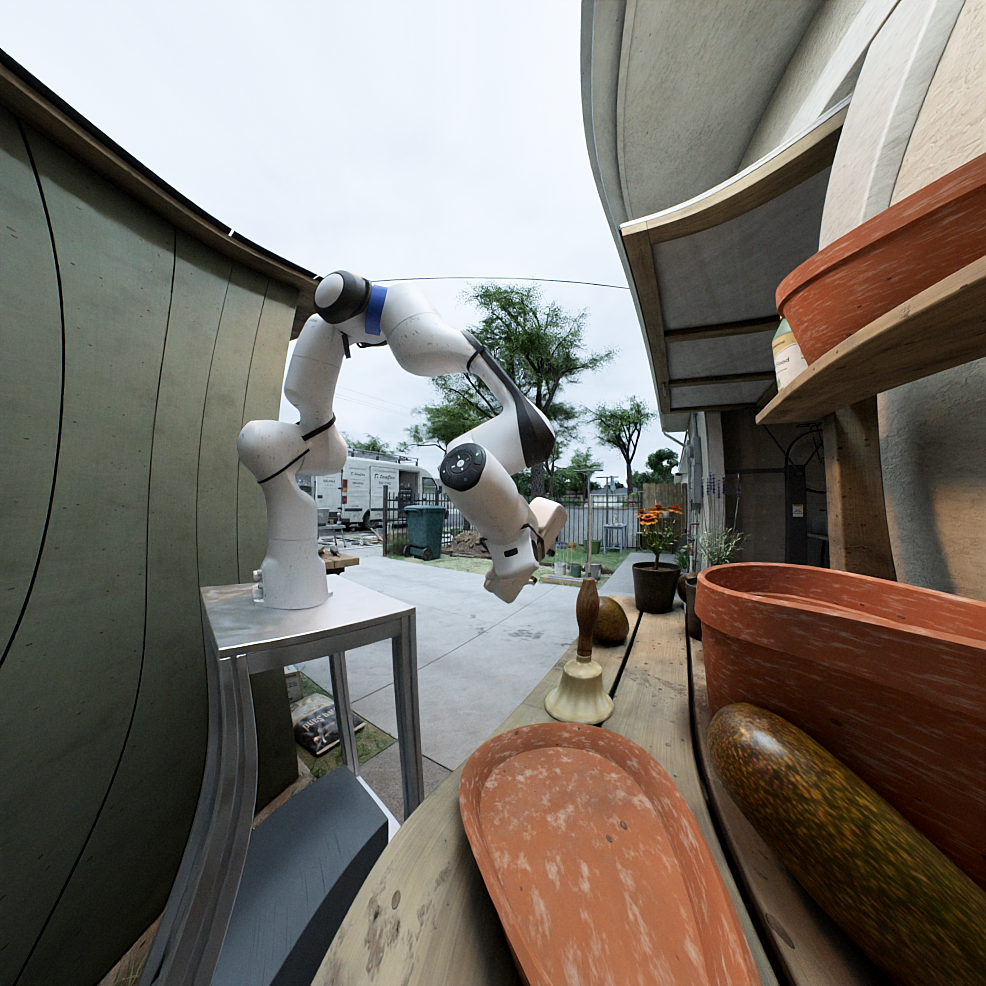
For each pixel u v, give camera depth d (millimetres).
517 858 154
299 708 1248
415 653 649
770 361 1709
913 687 149
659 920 141
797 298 352
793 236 879
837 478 478
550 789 198
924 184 498
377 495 11362
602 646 485
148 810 656
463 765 235
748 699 201
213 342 780
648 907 143
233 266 803
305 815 625
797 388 384
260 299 892
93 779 601
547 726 259
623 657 440
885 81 580
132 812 641
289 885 534
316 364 582
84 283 587
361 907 144
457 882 150
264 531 941
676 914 144
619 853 158
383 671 1840
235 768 363
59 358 558
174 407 702
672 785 178
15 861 572
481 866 138
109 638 593
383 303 515
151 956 556
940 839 163
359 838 584
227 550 832
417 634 2476
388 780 956
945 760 155
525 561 454
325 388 613
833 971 150
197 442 761
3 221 551
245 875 553
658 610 609
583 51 883
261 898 528
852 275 310
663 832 168
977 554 407
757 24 861
